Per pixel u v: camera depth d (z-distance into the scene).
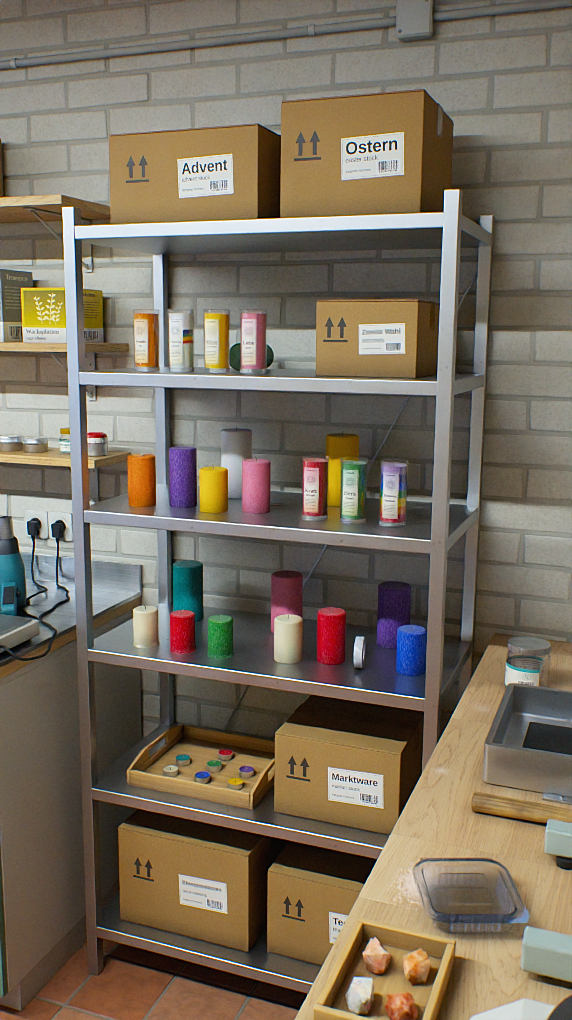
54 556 2.761
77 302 2.103
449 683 2.072
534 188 2.133
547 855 1.339
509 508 2.275
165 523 2.116
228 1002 2.324
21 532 2.808
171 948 2.315
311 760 2.151
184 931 2.351
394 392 1.877
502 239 2.175
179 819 2.409
